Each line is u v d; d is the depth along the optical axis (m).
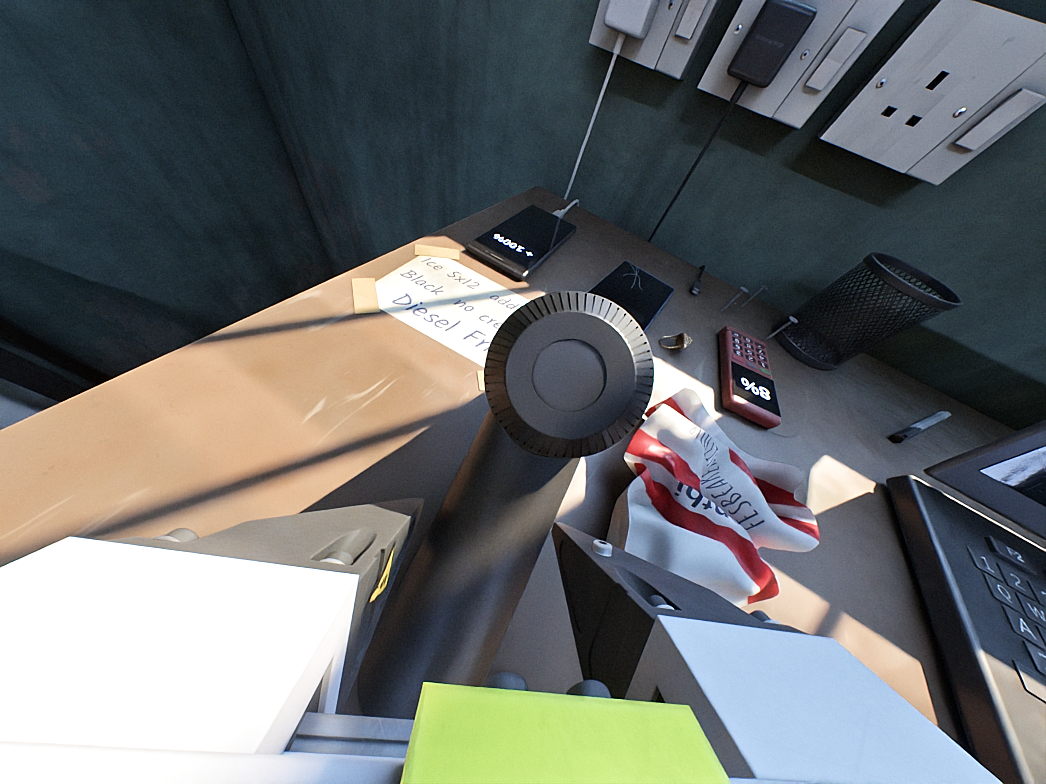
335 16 0.460
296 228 0.863
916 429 0.269
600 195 0.435
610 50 0.309
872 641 0.159
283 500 0.135
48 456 0.125
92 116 0.492
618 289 0.294
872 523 0.207
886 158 0.265
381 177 0.633
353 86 0.524
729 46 0.269
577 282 0.301
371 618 0.063
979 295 0.310
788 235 0.356
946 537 0.189
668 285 0.325
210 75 0.574
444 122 0.483
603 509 0.167
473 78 0.419
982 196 0.270
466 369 0.203
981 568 0.180
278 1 0.492
